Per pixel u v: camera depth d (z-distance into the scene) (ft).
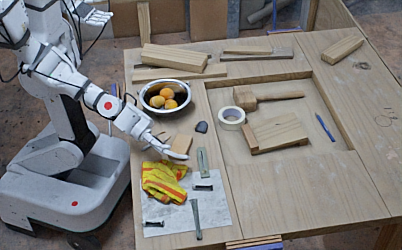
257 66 7.031
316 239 8.085
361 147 5.829
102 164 7.941
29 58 5.255
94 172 8.185
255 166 5.601
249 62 7.103
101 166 7.990
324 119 6.413
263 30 11.820
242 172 5.534
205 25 12.110
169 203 5.202
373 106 6.383
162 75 6.752
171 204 5.192
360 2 13.128
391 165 5.616
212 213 5.106
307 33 7.680
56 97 6.323
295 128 6.080
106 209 7.368
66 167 7.148
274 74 6.899
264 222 5.029
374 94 6.566
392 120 6.183
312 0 11.148
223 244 4.880
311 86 6.927
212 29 12.228
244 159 5.882
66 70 5.496
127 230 8.210
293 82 6.994
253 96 6.473
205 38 12.379
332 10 10.434
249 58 7.107
